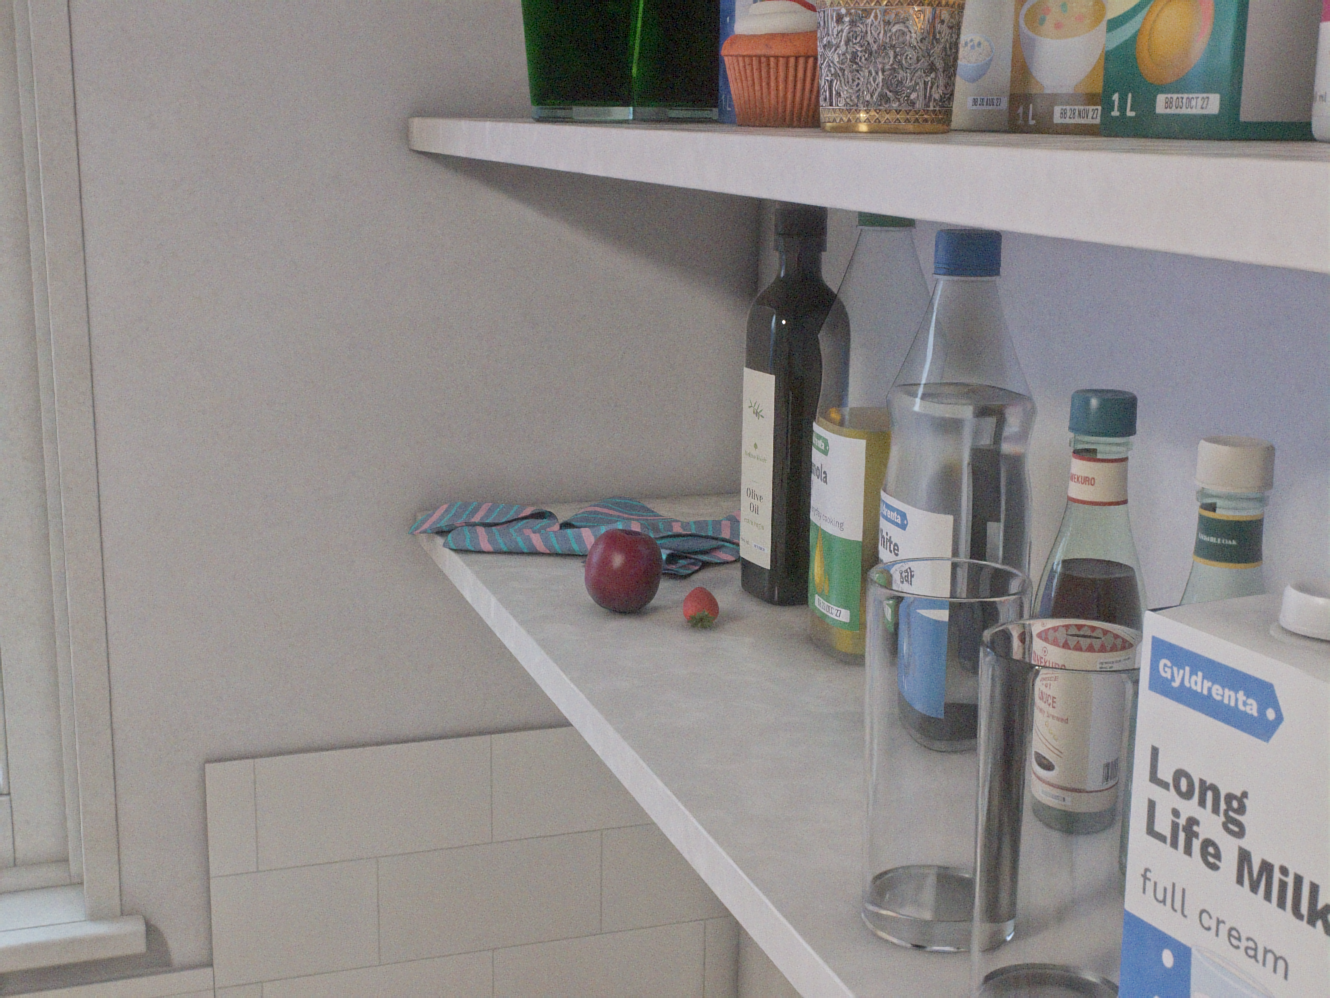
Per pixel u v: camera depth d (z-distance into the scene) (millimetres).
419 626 1524
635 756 943
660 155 847
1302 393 884
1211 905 526
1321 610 500
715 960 1676
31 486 1500
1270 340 905
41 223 1432
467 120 1233
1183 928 538
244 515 1457
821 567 1112
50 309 1376
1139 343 1014
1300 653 497
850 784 905
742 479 1244
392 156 1436
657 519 1461
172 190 1388
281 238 1421
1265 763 499
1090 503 826
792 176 698
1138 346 1015
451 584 1525
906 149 604
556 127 1016
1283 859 496
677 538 1341
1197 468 741
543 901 1606
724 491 1589
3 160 1441
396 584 1510
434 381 1484
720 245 1540
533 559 1345
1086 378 1068
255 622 1478
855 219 1361
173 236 1395
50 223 1363
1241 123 693
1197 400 966
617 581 1182
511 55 1449
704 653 1119
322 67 1404
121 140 1368
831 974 709
